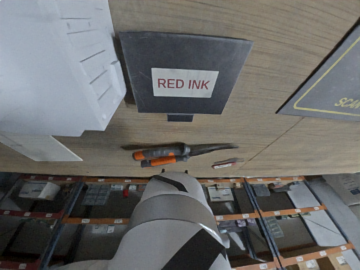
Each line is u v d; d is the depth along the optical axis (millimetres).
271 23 94
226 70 108
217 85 120
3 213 1039
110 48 92
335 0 81
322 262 1176
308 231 1607
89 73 69
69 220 1101
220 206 1803
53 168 313
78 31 57
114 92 105
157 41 89
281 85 141
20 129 85
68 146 229
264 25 95
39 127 84
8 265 807
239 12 89
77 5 53
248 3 85
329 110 172
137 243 55
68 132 90
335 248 1133
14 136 195
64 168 314
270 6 86
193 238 53
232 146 232
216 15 90
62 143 220
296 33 99
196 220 66
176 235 55
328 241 1556
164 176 127
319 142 255
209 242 52
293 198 1999
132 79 112
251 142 241
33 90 61
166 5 85
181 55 97
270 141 241
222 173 383
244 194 1976
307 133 224
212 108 144
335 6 83
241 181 1625
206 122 189
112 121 179
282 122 195
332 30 96
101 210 1587
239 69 108
